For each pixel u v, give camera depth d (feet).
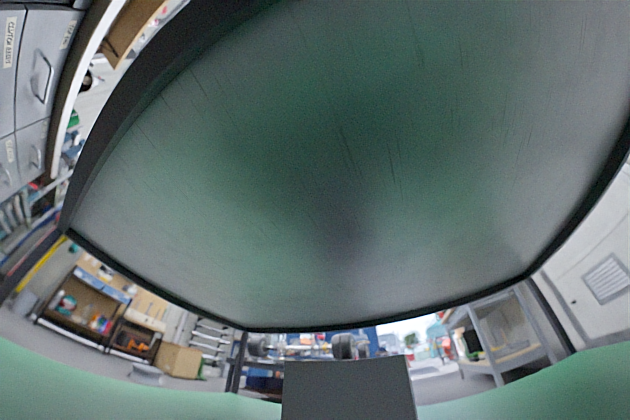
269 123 0.686
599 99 0.434
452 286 1.949
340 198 0.943
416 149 0.754
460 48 0.473
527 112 0.583
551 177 0.822
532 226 1.191
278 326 3.187
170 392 1.492
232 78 0.566
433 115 0.650
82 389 0.555
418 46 0.491
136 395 0.982
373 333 22.328
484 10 0.371
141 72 0.417
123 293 5.462
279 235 1.149
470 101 0.595
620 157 0.553
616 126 0.489
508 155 0.744
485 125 0.654
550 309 1.495
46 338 1.838
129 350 4.874
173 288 2.088
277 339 14.803
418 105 0.629
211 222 1.079
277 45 0.504
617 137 0.533
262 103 0.633
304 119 0.679
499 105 0.587
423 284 1.790
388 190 0.908
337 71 0.564
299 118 0.676
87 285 4.834
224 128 0.690
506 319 4.335
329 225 1.082
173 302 2.305
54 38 0.436
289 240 1.183
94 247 1.492
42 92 0.627
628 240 0.843
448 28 0.437
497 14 0.367
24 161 0.838
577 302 1.682
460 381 4.595
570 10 0.255
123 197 0.942
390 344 24.142
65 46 0.555
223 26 0.398
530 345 2.506
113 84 3.812
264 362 4.472
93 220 1.142
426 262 1.439
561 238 1.311
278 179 0.864
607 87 0.377
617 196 0.995
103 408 0.508
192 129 0.683
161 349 6.007
